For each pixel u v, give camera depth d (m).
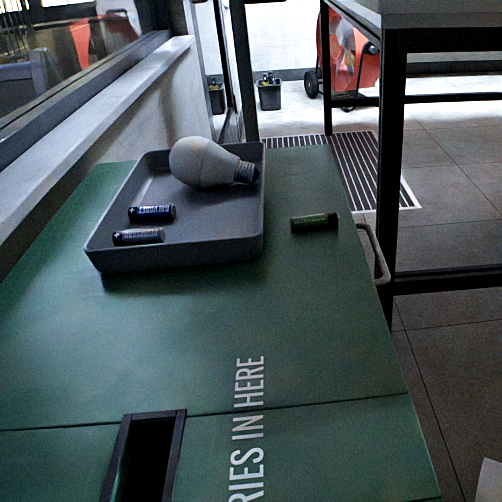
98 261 0.377
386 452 0.243
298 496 0.224
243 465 0.239
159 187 0.534
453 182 2.198
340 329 0.326
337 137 2.782
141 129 0.871
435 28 0.839
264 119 3.157
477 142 2.651
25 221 0.454
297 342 0.316
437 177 2.251
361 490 0.226
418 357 1.261
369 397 0.275
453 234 1.797
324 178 0.544
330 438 0.252
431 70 4.218
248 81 1.323
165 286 0.375
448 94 2.732
